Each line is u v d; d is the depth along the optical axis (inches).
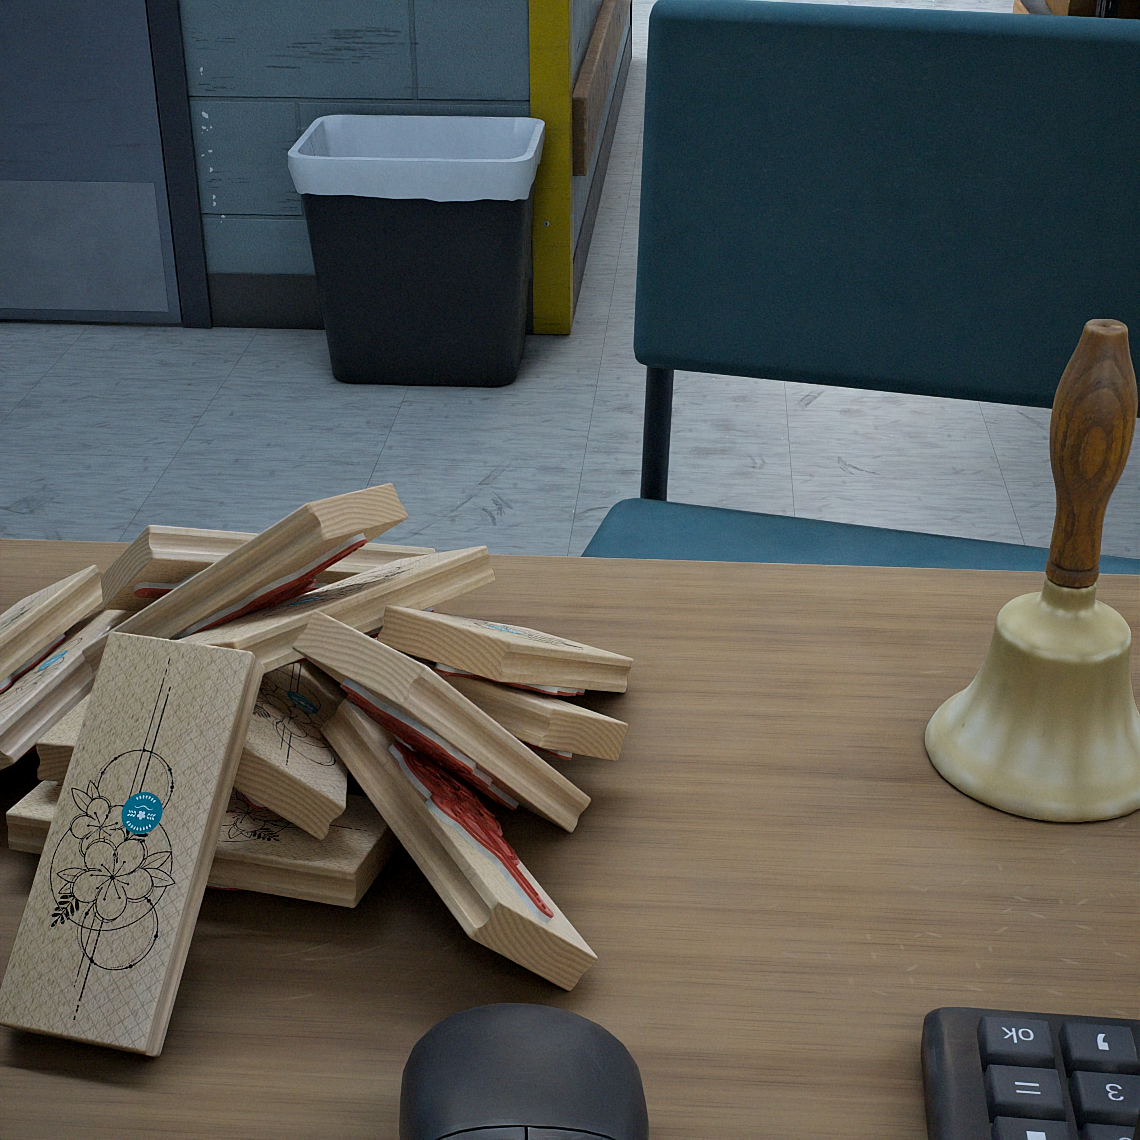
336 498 21.90
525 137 113.73
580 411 109.56
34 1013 19.12
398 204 106.79
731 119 49.54
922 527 95.26
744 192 50.10
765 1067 19.09
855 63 48.11
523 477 101.08
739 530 52.70
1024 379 49.60
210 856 19.93
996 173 48.01
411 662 19.31
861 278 49.96
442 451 104.32
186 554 23.99
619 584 28.74
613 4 145.42
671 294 51.66
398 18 112.32
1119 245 47.73
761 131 49.41
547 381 113.94
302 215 118.90
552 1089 16.81
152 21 113.13
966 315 49.48
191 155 117.06
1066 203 47.76
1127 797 23.07
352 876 20.79
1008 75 47.12
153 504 98.15
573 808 22.72
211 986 20.27
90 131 116.86
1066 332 48.86
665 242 51.21
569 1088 16.86
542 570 29.18
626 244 139.19
